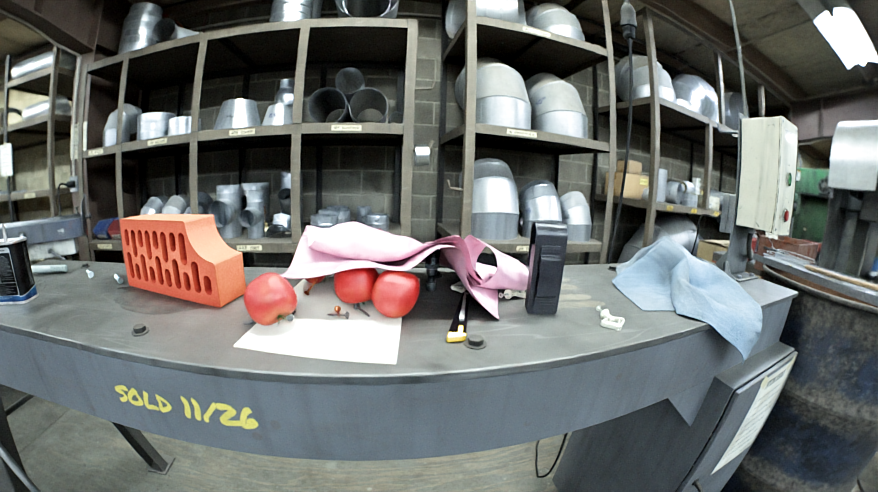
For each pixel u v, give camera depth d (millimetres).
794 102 2000
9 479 215
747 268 1014
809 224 1561
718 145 2595
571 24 1611
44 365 226
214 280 373
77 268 447
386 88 2213
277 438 292
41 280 349
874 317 263
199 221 394
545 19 1671
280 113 1486
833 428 305
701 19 1619
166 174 2063
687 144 2701
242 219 1594
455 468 1020
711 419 388
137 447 691
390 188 2377
